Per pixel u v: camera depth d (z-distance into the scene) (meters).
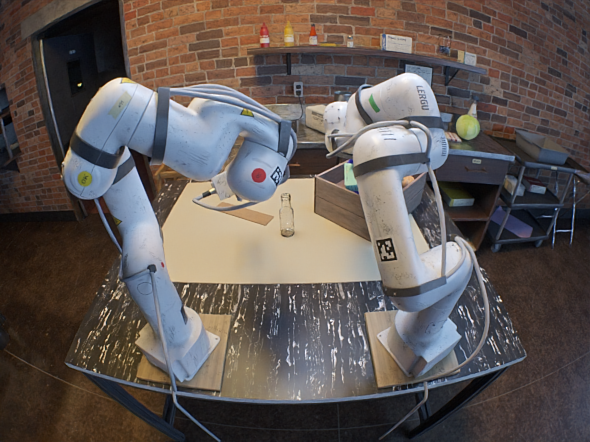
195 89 0.323
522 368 1.142
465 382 1.188
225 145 0.363
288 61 1.644
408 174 0.398
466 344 0.549
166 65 1.752
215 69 1.784
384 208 0.364
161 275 0.432
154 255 0.436
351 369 0.543
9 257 2.104
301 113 1.947
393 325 0.545
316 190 0.954
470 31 1.454
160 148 0.318
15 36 1.349
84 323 0.624
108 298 0.705
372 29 1.571
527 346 1.252
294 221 0.976
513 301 1.570
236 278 0.772
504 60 1.524
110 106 0.267
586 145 1.753
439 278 0.360
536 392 0.973
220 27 1.603
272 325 0.649
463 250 0.381
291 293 0.728
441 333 0.498
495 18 1.333
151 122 0.299
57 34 3.648
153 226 0.501
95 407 1.101
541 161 1.531
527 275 1.741
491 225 2.068
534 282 1.667
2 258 2.084
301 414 1.181
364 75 1.773
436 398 1.153
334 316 0.662
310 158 1.531
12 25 1.264
